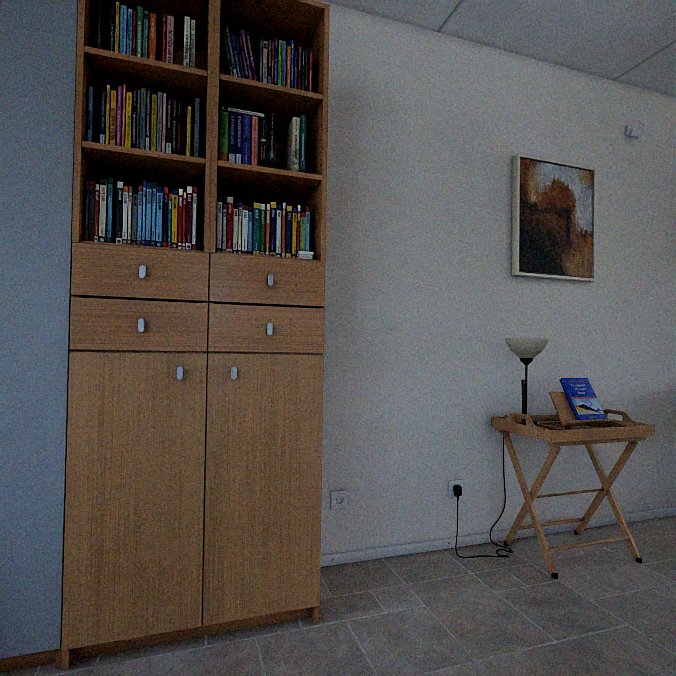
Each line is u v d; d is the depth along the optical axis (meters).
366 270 2.151
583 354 2.573
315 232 1.711
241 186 1.714
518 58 2.454
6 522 1.321
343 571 2.012
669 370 2.792
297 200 1.865
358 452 2.126
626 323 2.682
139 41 1.490
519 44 2.375
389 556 2.157
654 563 2.136
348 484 2.108
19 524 1.331
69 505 1.366
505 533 2.372
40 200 1.359
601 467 2.357
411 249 2.230
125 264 1.424
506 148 2.421
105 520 1.397
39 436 1.350
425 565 2.080
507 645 1.520
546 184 2.452
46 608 1.350
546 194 2.451
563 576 1.997
